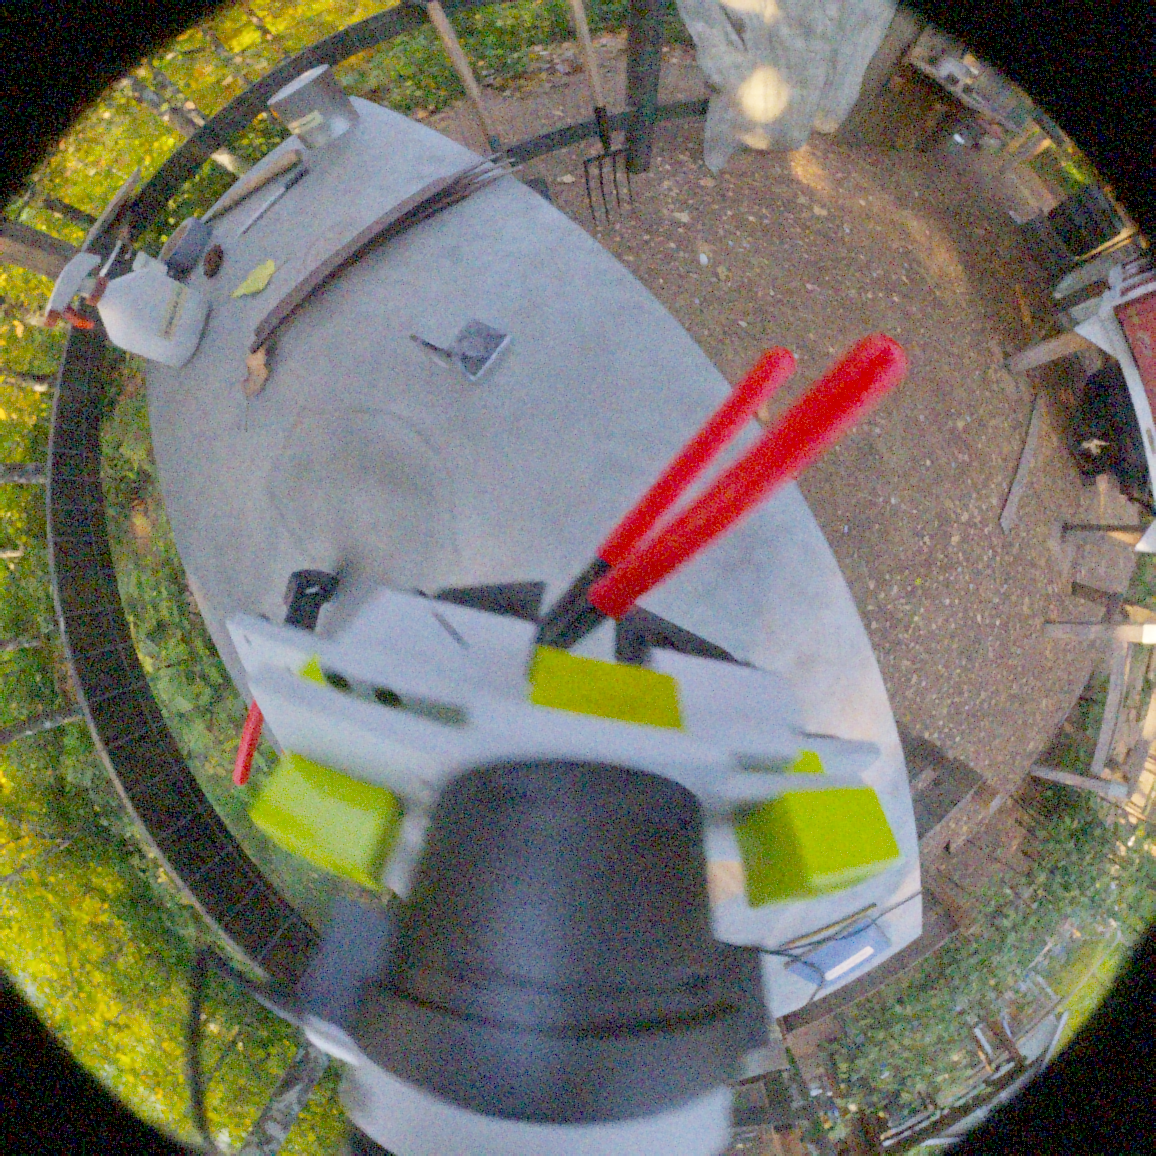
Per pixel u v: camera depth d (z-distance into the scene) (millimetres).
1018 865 1081
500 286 232
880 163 683
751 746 70
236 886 204
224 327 254
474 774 55
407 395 248
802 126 533
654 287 985
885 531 1006
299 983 174
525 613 110
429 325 240
